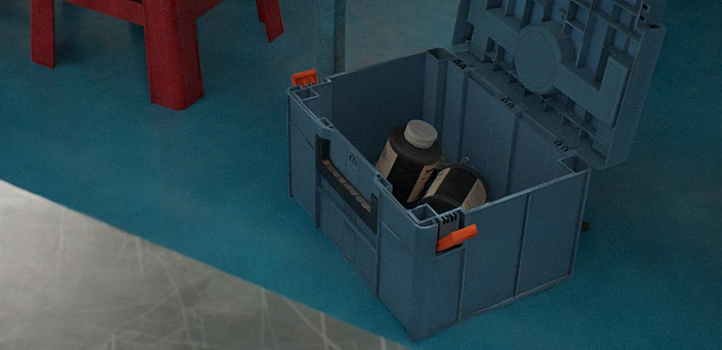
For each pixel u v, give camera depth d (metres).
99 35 2.227
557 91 1.663
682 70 2.187
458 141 1.834
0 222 0.520
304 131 1.679
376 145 1.855
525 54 1.680
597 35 1.585
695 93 2.117
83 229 0.518
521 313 1.600
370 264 1.613
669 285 1.661
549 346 1.547
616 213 1.801
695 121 2.036
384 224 1.516
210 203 1.789
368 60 2.180
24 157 1.876
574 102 1.653
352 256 1.662
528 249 1.573
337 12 1.813
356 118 1.799
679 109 2.068
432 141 1.714
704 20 2.364
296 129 1.700
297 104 1.663
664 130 2.008
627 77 1.508
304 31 2.268
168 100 2.008
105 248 0.507
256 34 2.251
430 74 1.809
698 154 1.948
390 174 1.727
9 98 2.026
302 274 1.655
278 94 2.066
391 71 1.785
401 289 1.531
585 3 1.586
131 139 1.930
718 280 1.674
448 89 1.812
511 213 1.508
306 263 1.675
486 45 1.793
